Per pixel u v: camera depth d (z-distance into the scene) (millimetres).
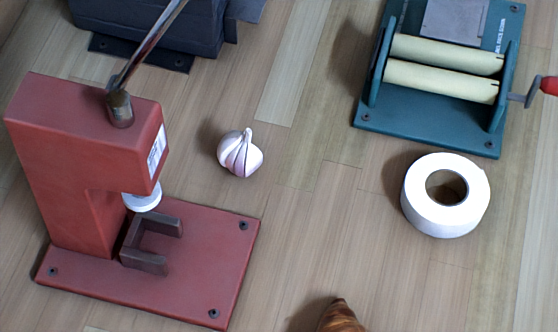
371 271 823
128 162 632
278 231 844
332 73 948
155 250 818
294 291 811
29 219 848
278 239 839
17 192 864
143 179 649
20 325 790
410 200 830
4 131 902
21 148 659
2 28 951
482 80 874
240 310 800
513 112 923
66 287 799
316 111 921
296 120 914
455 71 942
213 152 892
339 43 971
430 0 926
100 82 937
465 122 906
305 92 934
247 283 814
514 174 882
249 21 924
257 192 867
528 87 941
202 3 874
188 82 939
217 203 860
